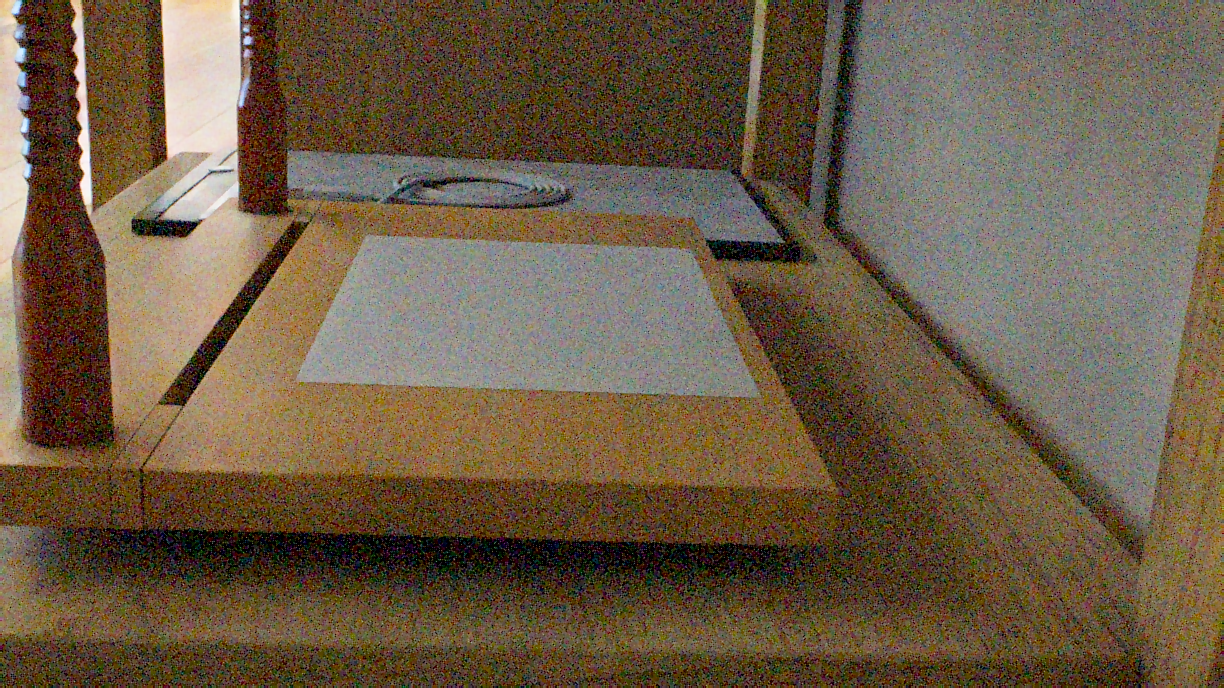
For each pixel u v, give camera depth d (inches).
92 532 16.10
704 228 31.93
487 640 14.25
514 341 19.98
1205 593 13.36
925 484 18.91
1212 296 13.43
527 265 24.24
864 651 14.48
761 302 27.40
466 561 15.93
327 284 22.37
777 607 15.29
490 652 14.17
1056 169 24.21
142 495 15.06
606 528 15.44
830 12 42.44
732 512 15.46
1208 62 19.00
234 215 26.71
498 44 45.88
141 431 15.93
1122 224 21.50
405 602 14.92
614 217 28.47
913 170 32.93
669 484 15.35
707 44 46.26
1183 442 13.90
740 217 33.33
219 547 15.92
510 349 19.62
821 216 42.64
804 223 34.79
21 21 14.27
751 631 14.74
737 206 34.58
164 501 15.05
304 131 46.34
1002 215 26.81
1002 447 20.43
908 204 33.25
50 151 14.61
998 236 26.99
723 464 15.97
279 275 22.73
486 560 15.98
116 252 28.29
